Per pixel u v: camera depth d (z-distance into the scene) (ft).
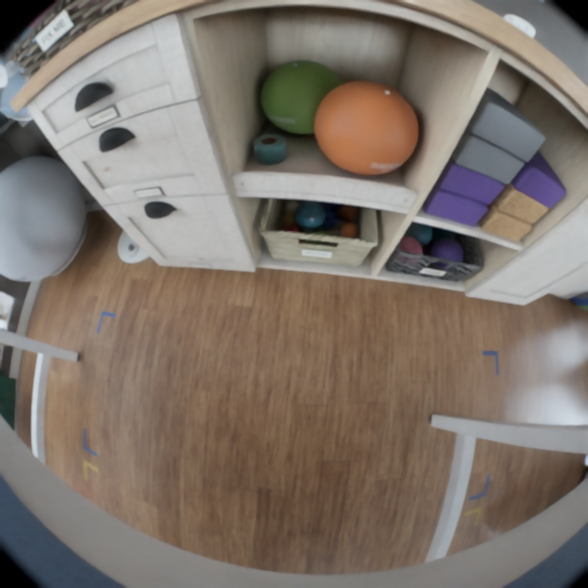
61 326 2.504
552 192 0.898
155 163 1.132
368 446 2.176
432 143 1.048
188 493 1.880
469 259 2.283
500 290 2.268
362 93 0.916
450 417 1.875
